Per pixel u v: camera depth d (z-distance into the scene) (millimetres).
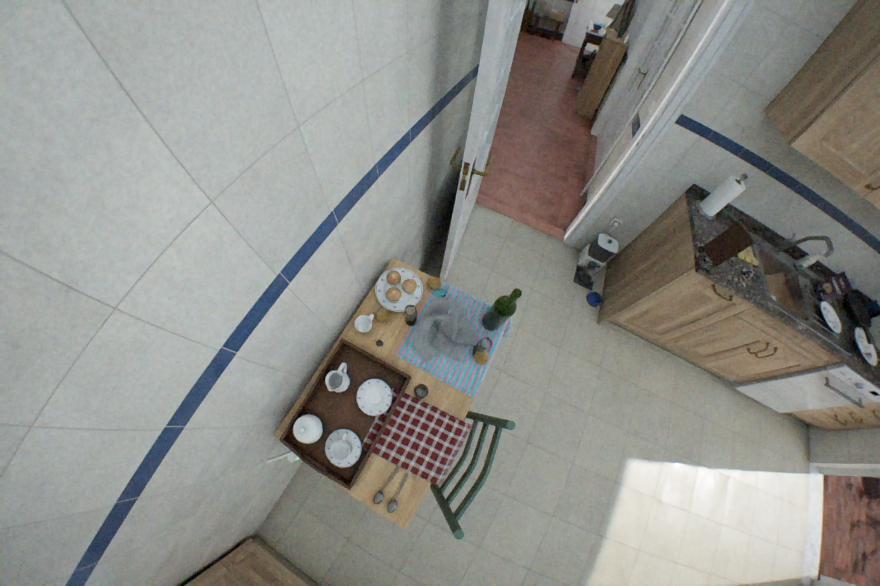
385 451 788
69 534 229
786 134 567
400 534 1154
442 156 1229
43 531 190
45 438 199
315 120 457
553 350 1638
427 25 603
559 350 1635
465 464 1335
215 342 459
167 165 266
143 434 352
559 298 1821
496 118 1438
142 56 187
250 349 569
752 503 938
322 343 931
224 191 359
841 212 644
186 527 539
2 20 81
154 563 440
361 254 909
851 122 363
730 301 899
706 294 1001
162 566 473
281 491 1232
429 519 1191
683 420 1309
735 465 1090
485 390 1541
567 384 1522
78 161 178
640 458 1239
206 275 389
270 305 576
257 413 703
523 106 3152
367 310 1046
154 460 386
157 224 284
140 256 277
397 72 602
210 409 506
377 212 877
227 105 300
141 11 164
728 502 986
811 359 766
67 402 224
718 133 885
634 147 1229
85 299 226
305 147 468
